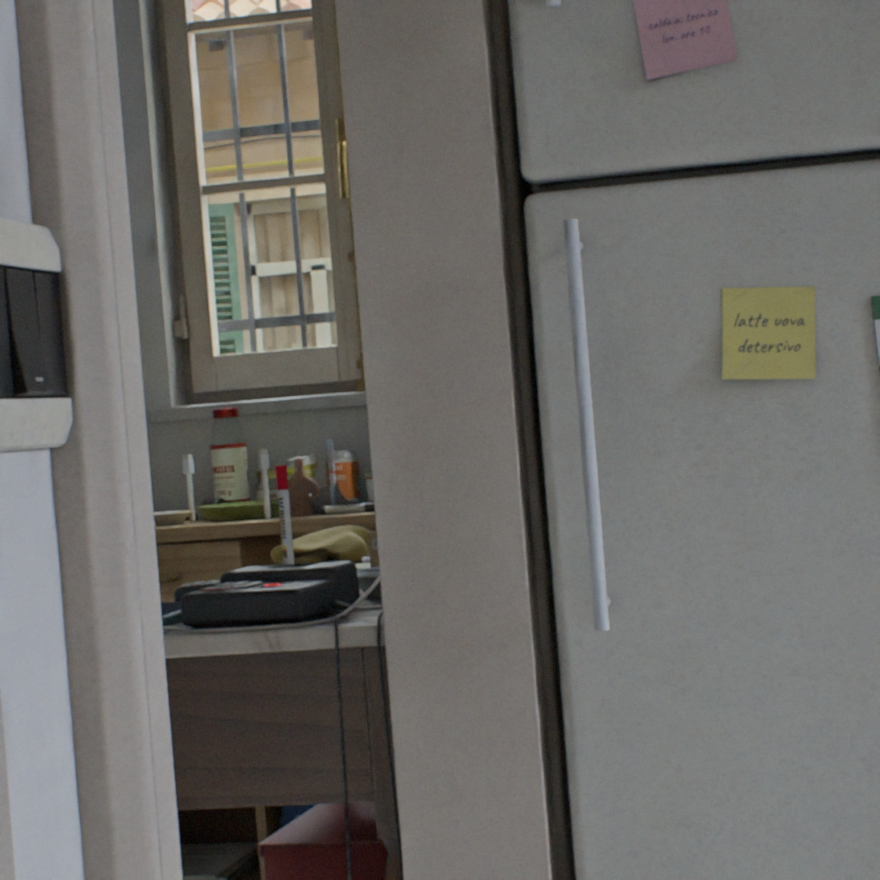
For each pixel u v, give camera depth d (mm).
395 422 1769
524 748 1755
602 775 1743
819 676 1707
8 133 730
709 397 1718
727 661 1721
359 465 4168
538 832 1754
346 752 1893
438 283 1759
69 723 745
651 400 1727
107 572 748
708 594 1722
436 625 1767
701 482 1721
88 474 745
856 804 1704
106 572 748
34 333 716
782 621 1711
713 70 1711
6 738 689
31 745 710
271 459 4202
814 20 1695
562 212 1738
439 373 1761
